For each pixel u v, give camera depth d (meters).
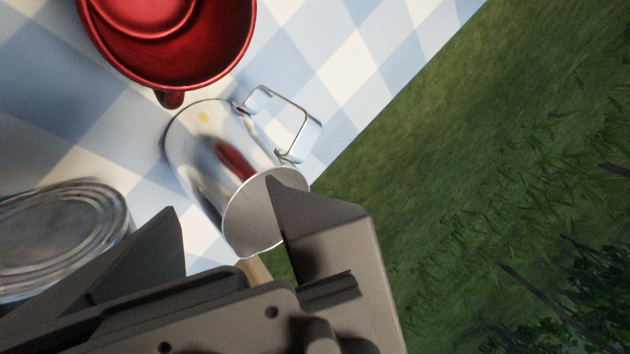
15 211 0.253
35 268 0.217
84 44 0.235
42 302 0.087
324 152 0.430
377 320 0.088
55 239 0.234
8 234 0.238
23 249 0.228
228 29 0.223
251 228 0.296
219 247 0.422
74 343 0.074
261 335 0.065
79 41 0.233
